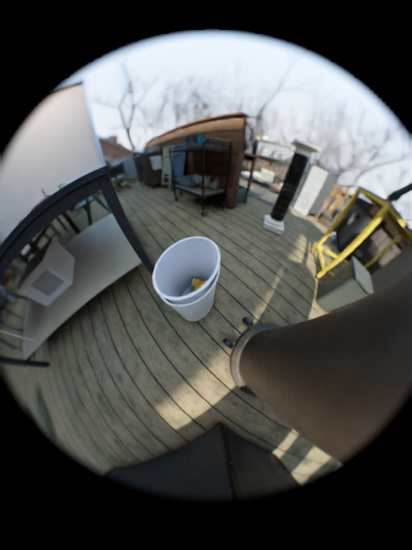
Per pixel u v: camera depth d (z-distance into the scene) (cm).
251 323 59.3
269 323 65.1
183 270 55.5
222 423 28.1
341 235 126.3
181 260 49.5
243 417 30.0
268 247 107.5
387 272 27.1
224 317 67.9
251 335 55.4
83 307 58.7
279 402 13.1
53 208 12.8
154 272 33.4
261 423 26.0
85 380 27.9
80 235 79.0
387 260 51.2
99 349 44.8
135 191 218.3
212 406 35.2
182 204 156.1
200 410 33.3
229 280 83.5
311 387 8.9
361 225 74.4
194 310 43.5
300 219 160.9
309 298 75.2
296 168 65.7
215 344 57.6
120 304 66.2
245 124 61.0
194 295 32.5
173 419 28.0
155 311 66.7
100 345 46.5
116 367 41.1
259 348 36.1
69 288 44.4
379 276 34.4
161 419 26.8
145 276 81.6
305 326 23.5
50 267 29.7
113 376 37.0
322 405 5.0
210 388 42.0
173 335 59.1
